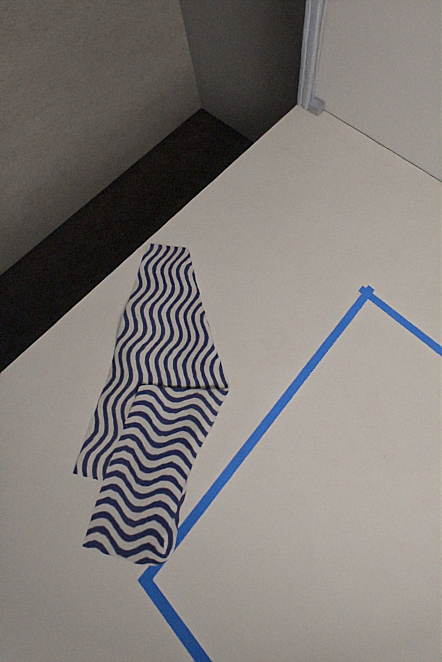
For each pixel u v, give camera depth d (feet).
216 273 2.406
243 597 1.674
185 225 2.578
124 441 1.963
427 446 1.926
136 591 1.694
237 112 6.240
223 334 2.223
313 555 1.735
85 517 1.827
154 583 1.705
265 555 1.740
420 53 2.154
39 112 4.567
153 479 1.857
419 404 2.018
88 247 5.705
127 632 1.632
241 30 4.796
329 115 3.018
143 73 5.479
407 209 2.587
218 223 2.578
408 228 2.518
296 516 1.805
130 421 1.995
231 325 2.246
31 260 5.630
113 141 5.766
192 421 1.971
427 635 1.601
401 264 2.398
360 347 2.165
